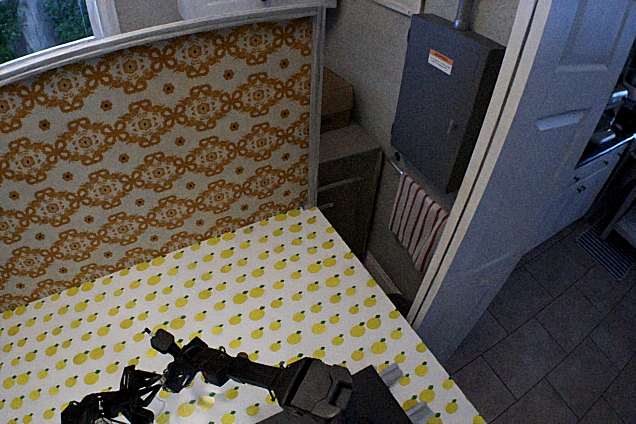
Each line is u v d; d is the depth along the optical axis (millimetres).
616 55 662
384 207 1938
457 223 905
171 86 951
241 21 905
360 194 1890
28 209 924
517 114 648
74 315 1106
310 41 1078
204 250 1358
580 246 2500
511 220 963
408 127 1388
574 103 711
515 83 620
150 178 1100
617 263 2373
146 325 1111
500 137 695
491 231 950
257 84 1087
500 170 754
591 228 2651
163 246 1303
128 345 1052
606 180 2343
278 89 1137
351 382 554
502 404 1669
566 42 578
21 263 1010
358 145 1711
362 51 1671
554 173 909
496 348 1915
